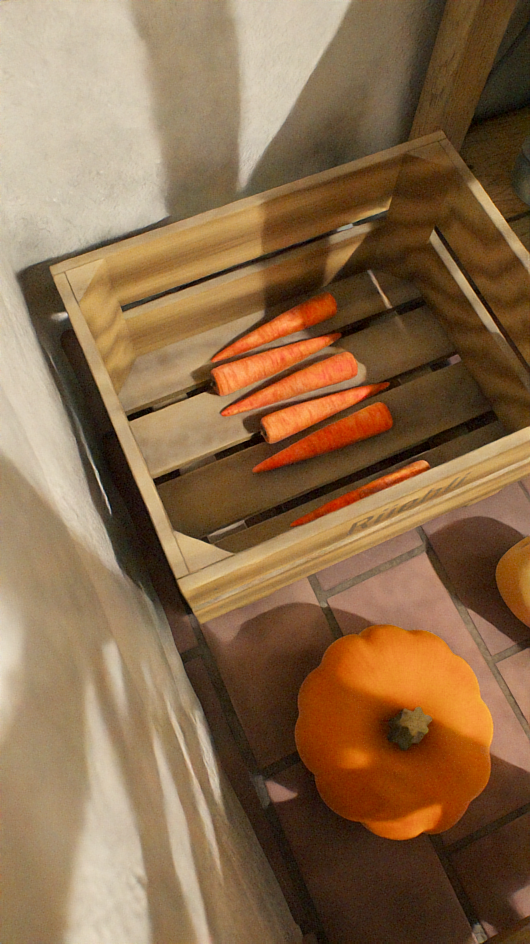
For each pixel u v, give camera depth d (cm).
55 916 14.1
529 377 62.9
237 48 53.9
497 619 65.3
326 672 54.5
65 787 16.9
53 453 38.2
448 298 69.2
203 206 69.3
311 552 53.2
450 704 52.2
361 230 68.5
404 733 49.6
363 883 57.2
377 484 64.3
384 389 73.8
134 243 55.8
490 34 57.4
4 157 54.3
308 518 64.4
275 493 66.2
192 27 50.8
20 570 20.4
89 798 18.0
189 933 22.8
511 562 60.4
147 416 68.9
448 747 51.2
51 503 29.8
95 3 46.5
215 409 69.3
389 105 67.8
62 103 51.7
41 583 22.0
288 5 52.5
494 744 61.3
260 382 70.5
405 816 50.0
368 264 74.4
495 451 49.8
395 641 54.6
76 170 57.9
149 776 27.4
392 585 66.2
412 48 62.4
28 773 15.4
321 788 52.8
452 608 65.6
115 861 18.0
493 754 61.0
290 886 57.1
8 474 23.5
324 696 53.2
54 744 17.2
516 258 56.3
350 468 67.2
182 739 48.4
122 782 22.0
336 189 60.3
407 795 50.0
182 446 67.8
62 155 56.0
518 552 60.7
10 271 57.3
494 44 58.6
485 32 56.9
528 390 62.4
